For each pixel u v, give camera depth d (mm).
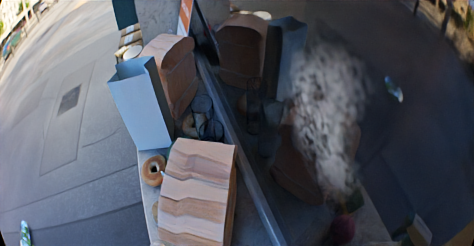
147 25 883
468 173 421
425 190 974
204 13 1276
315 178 1405
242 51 1621
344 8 1061
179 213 274
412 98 1049
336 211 1235
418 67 717
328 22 1250
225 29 1427
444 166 769
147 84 443
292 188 1367
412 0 564
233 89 1847
